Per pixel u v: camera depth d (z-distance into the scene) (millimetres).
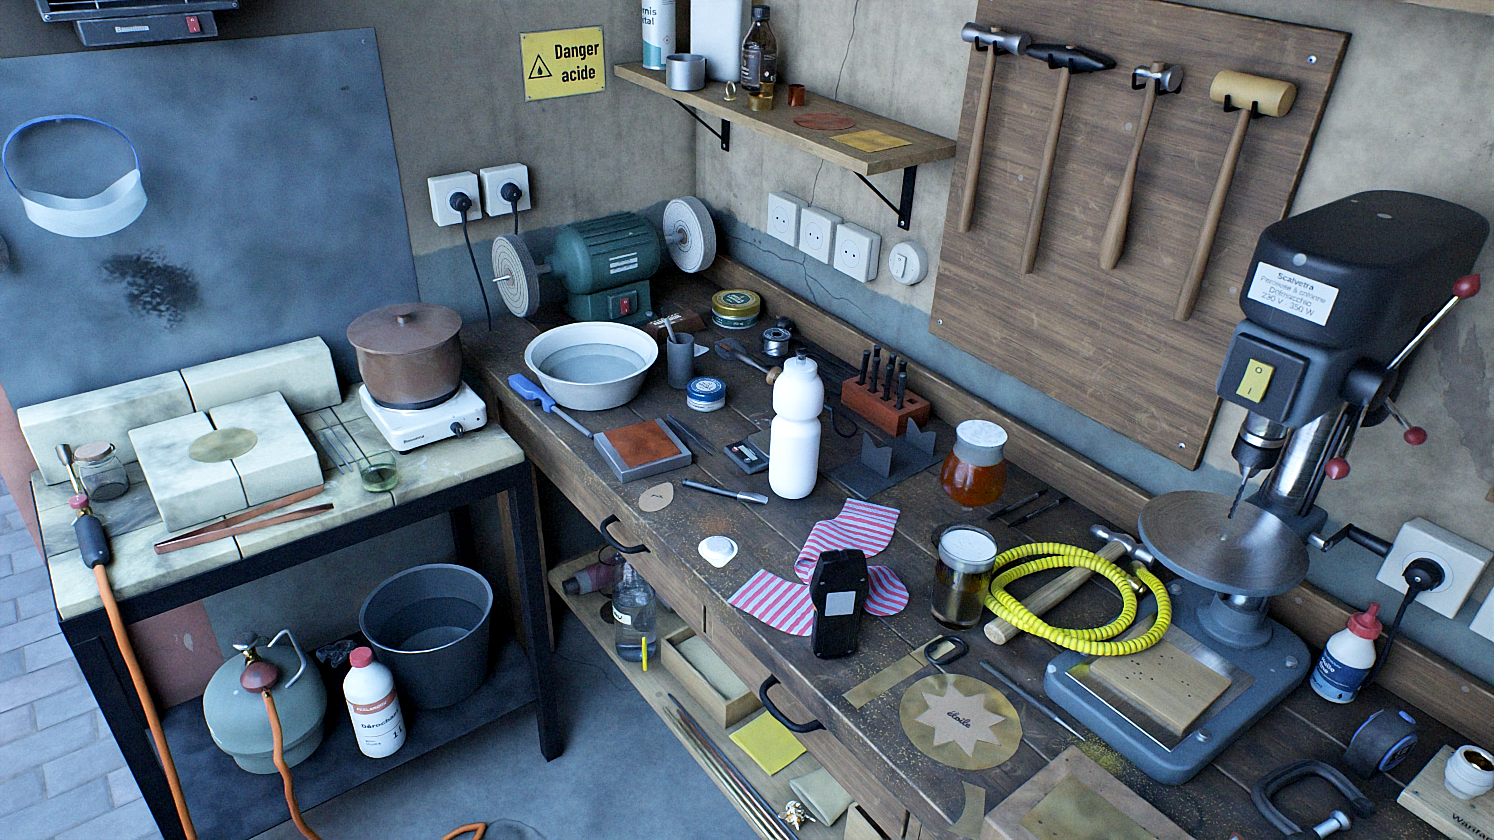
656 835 1930
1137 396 1336
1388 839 995
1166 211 1218
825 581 1107
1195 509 1071
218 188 1541
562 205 1930
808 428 1393
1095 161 1277
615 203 2002
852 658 1185
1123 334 1324
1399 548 1097
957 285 1545
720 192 2037
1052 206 1354
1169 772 1029
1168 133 1185
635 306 1917
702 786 2030
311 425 1697
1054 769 1006
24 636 2329
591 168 1931
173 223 1526
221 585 1421
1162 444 1327
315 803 1735
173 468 1467
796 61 1719
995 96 1375
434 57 1651
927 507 1451
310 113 1572
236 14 1450
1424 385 1055
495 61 1717
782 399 1365
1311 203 1092
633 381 1636
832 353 1853
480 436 1684
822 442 1592
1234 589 964
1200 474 1313
